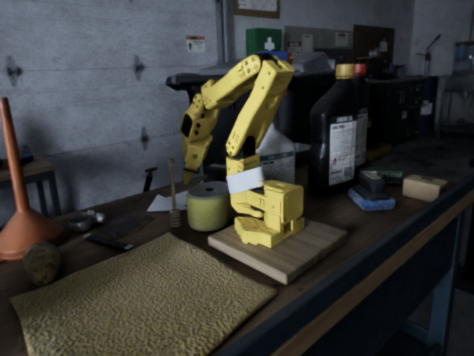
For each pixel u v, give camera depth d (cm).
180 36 307.5
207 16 323.0
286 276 43.1
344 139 72.3
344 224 59.7
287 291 42.4
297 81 165.3
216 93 53.8
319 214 64.2
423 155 469.9
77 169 266.6
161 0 290.2
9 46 225.4
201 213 57.6
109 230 61.0
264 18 378.8
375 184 64.5
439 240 68.2
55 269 45.3
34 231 54.8
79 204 271.8
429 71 615.7
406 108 524.3
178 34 305.9
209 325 36.3
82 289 43.5
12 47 226.6
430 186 66.8
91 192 276.7
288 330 34.4
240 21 357.1
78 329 36.7
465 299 182.5
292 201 49.9
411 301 62.7
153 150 307.8
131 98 286.3
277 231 50.2
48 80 243.6
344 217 62.4
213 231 58.8
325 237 51.9
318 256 48.0
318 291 37.3
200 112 57.8
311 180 74.4
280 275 43.7
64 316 38.6
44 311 39.6
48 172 198.5
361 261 42.9
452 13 573.4
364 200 65.0
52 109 248.3
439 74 604.4
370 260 44.6
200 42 322.4
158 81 300.2
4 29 222.2
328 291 38.5
